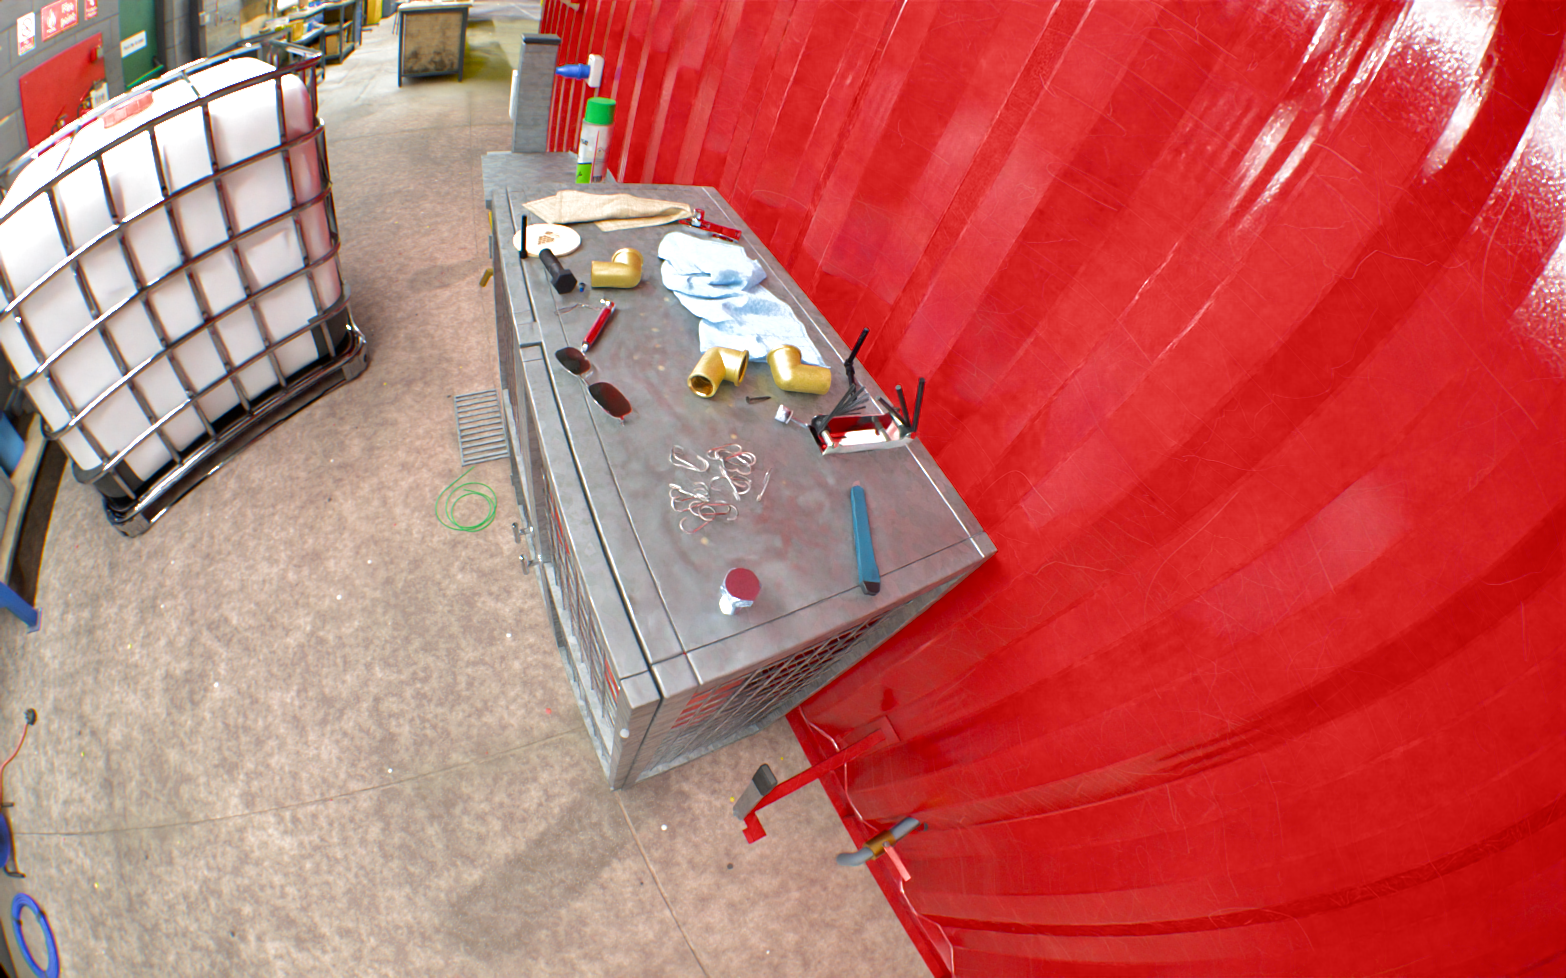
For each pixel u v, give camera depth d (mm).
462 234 2276
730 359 575
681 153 1220
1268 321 315
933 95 560
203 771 678
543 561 875
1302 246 270
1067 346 529
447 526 1396
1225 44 268
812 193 836
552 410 500
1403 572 234
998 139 507
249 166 770
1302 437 330
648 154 1405
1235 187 319
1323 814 291
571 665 1168
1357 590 274
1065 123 418
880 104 615
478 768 1050
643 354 588
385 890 768
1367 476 276
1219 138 318
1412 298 209
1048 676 632
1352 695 285
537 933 854
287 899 622
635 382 556
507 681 1212
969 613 695
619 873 1016
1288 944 292
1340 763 294
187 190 617
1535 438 112
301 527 1193
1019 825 705
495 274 850
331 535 1226
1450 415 194
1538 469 111
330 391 1482
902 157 634
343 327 1432
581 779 1131
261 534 1117
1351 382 279
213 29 1458
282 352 1220
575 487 457
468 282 2068
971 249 567
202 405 1002
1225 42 267
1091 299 490
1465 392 179
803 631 442
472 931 798
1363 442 277
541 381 518
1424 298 199
